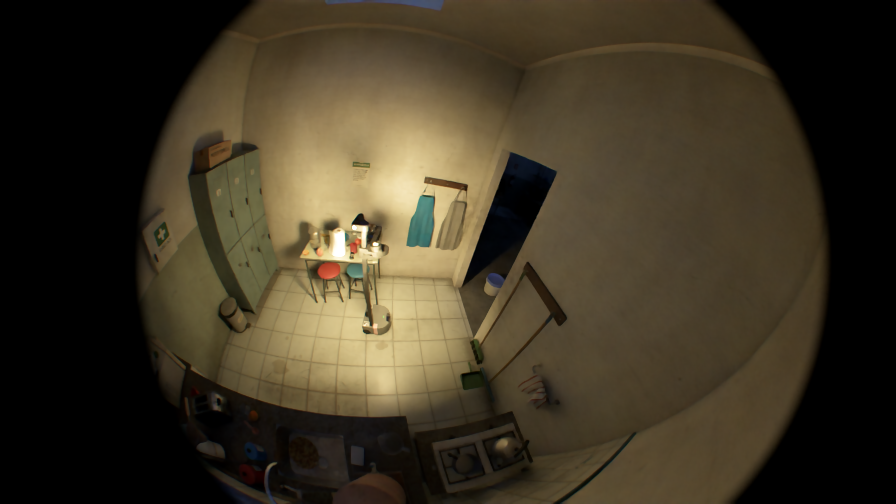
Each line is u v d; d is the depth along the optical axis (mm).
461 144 1957
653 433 382
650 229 655
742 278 261
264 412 379
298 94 901
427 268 2925
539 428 1094
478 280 3411
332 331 1739
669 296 557
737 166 232
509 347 1591
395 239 2448
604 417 695
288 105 912
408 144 1775
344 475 447
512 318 1595
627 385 646
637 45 412
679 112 407
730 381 200
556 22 568
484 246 4447
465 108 1698
